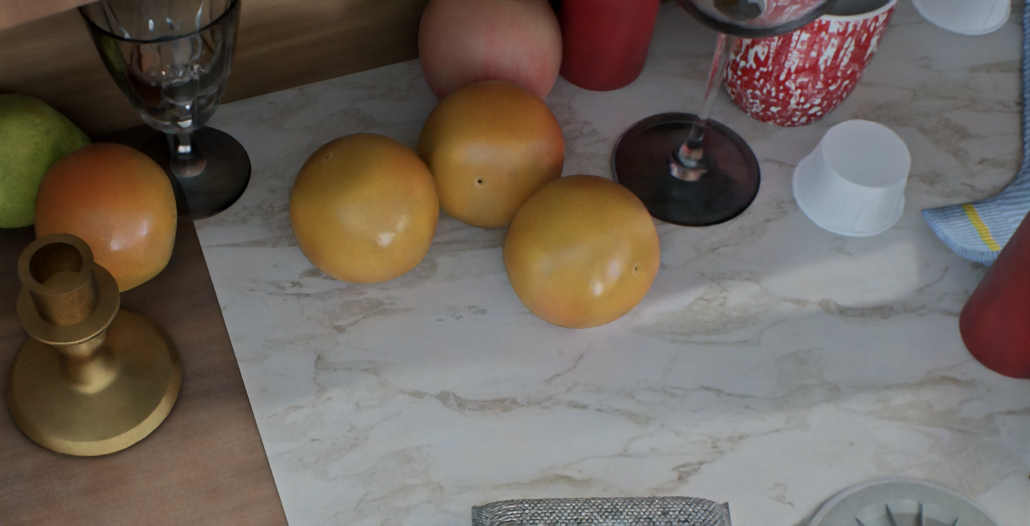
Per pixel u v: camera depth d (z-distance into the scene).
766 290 0.687
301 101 0.756
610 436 0.647
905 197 0.716
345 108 0.753
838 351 0.668
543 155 0.656
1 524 0.631
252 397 0.661
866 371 0.662
